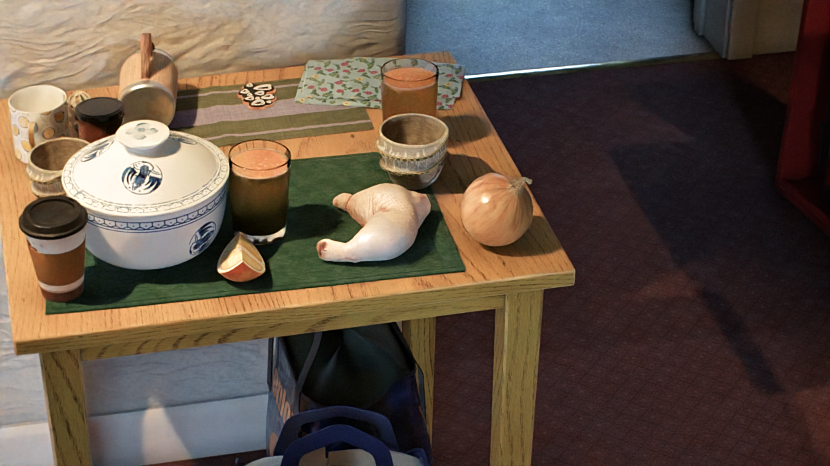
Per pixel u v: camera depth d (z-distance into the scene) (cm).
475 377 340.6
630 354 347.1
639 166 404.5
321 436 258.3
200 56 280.9
